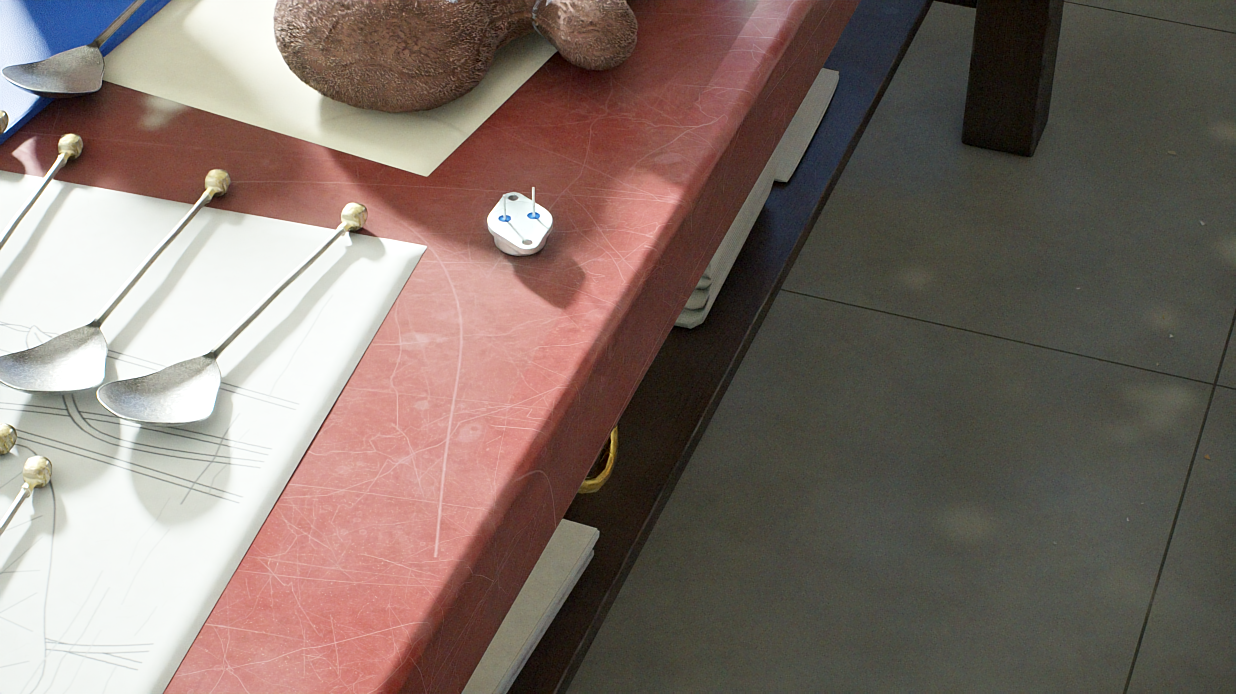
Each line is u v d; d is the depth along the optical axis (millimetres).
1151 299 2393
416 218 1036
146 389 941
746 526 2133
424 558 879
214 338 972
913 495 2168
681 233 1049
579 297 997
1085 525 2143
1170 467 2204
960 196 2518
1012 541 2126
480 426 935
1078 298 2391
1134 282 2413
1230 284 2414
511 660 1658
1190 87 2685
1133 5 2814
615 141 1083
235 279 1001
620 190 1055
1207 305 2387
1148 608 2067
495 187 1055
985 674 2004
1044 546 2122
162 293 993
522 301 994
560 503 967
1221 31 2775
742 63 1134
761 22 1162
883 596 2071
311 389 949
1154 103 2659
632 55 1138
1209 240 2469
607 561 1765
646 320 1027
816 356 2314
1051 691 1991
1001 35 2509
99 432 927
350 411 940
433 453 922
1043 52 2505
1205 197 2526
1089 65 2714
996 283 2407
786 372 2295
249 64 1124
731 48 1144
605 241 1027
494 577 908
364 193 1049
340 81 1069
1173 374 2305
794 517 2143
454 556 880
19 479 906
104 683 829
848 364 2306
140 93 1104
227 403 941
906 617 2052
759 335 2337
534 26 1109
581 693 1979
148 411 931
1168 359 2322
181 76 1115
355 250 1018
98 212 1034
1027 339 2341
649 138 1086
